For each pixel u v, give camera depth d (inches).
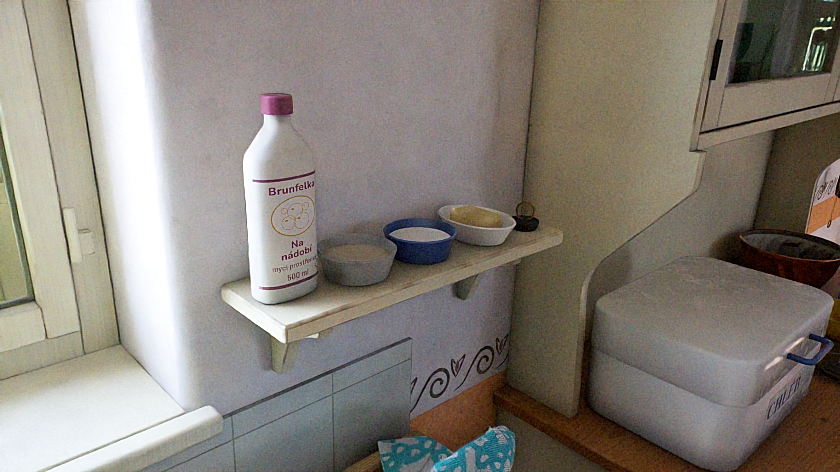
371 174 32.74
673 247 60.48
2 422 27.94
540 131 39.91
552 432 42.50
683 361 37.93
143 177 26.68
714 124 34.48
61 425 27.81
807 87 43.02
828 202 95.99
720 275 47.78
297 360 32.71
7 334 30.19
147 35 23.77
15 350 31.06
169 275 27.17
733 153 64.23
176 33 24.19
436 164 35.87
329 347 34.01
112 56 26.22
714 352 36.69
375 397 37.21
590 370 43.73
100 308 33.27
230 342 29.60
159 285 28.12
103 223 32.29
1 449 26.30
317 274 27.87
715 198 64.27
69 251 31.48
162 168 25.51
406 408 39.50
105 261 32.78
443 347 40.94
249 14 25.95
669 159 34.15
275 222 25.09
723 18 31.73
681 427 39.08
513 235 35.62
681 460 39.55
